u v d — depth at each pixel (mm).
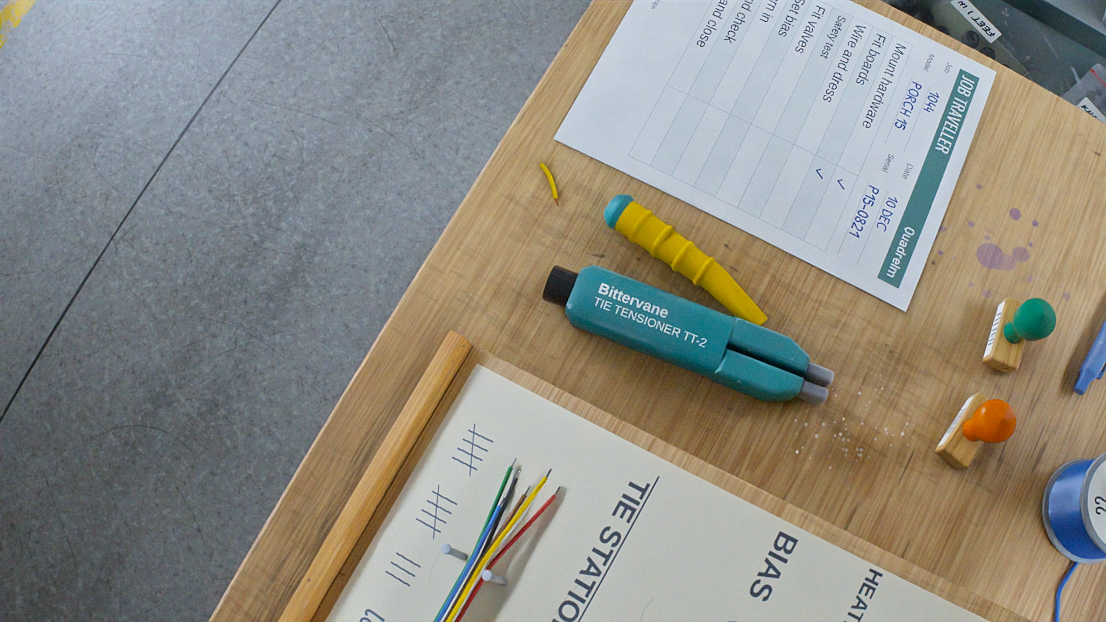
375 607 534
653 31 680
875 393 602
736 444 597
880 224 633
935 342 610
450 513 544
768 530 482
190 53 1733
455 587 508
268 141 1671
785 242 632
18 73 1747
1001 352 586
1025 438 589
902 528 578
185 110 1698
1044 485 580
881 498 583
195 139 1680
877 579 454
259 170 1655
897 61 667
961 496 581
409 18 1729
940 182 640
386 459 556
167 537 1482
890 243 629
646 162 651
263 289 1593
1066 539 552
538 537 521
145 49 1742
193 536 1481
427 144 1654
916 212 634
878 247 628
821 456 593
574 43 681
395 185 1635
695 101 663
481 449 554
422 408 565
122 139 1689
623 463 523
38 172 1680
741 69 669
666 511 504
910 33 673
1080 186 636
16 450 1531
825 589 460
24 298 1610
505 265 636
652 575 492
